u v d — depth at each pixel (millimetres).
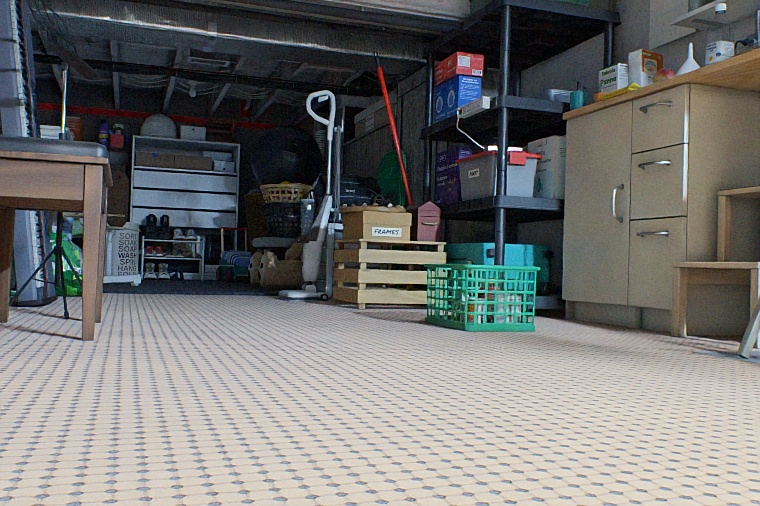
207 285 5511
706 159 2526
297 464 749
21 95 2900
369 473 724
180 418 949
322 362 1531
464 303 2524
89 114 7047
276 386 1217
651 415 1065
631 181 2753
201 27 4170
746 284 2522
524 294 2454
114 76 6062
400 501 641
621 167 2811
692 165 2506
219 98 6770
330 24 3923
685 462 804
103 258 2300
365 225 3443
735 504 661
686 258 2496
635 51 3058
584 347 1996
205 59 5448
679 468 778
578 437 909
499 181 3133
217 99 6811
